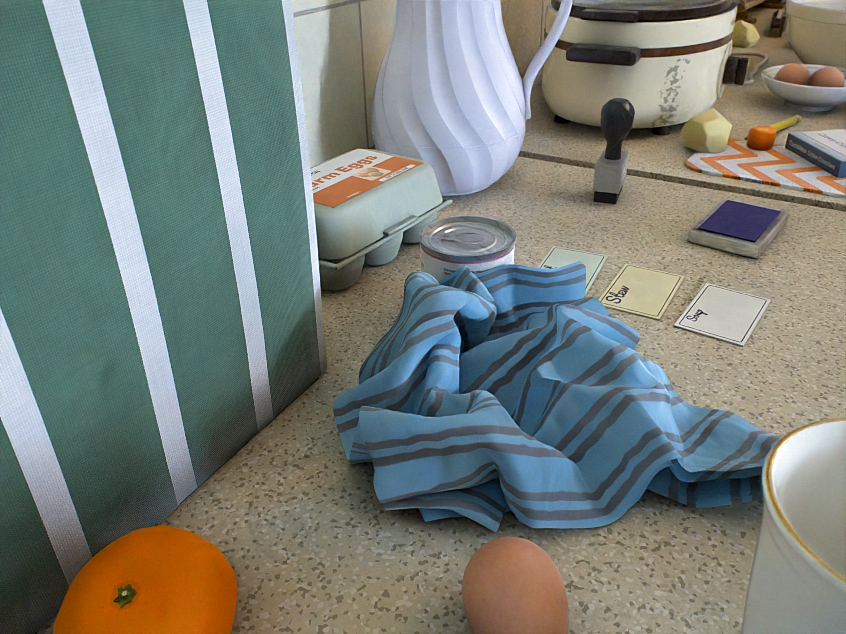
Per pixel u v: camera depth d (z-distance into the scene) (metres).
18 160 0.254
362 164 0.618
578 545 0.351
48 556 0.307
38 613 0.310
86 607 0.274
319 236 0.540
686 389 0.454
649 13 0.803
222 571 0.295
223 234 0.353
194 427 0.371
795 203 0.703
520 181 0.770
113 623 0.270
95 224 0.287
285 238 0.398
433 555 0.347
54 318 0.280
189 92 0.316
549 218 0.685
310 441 0.420
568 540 0.353
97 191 0.284
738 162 0.795
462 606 0.323
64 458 0.302
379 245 0.572
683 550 0.347
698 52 0.840
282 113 0.373
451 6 0.646
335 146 0.757
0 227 0.253
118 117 0.286
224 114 0.337
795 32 1.094
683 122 0.938
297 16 0.660
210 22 0.319
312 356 0.455
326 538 0.358
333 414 0.441
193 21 0.311
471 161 0.692
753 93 1.051
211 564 0.293
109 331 0.305
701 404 0.441
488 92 0.673
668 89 0.847
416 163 0.617
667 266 0.597
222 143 0.340
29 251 0.265
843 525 0.258
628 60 0.794
